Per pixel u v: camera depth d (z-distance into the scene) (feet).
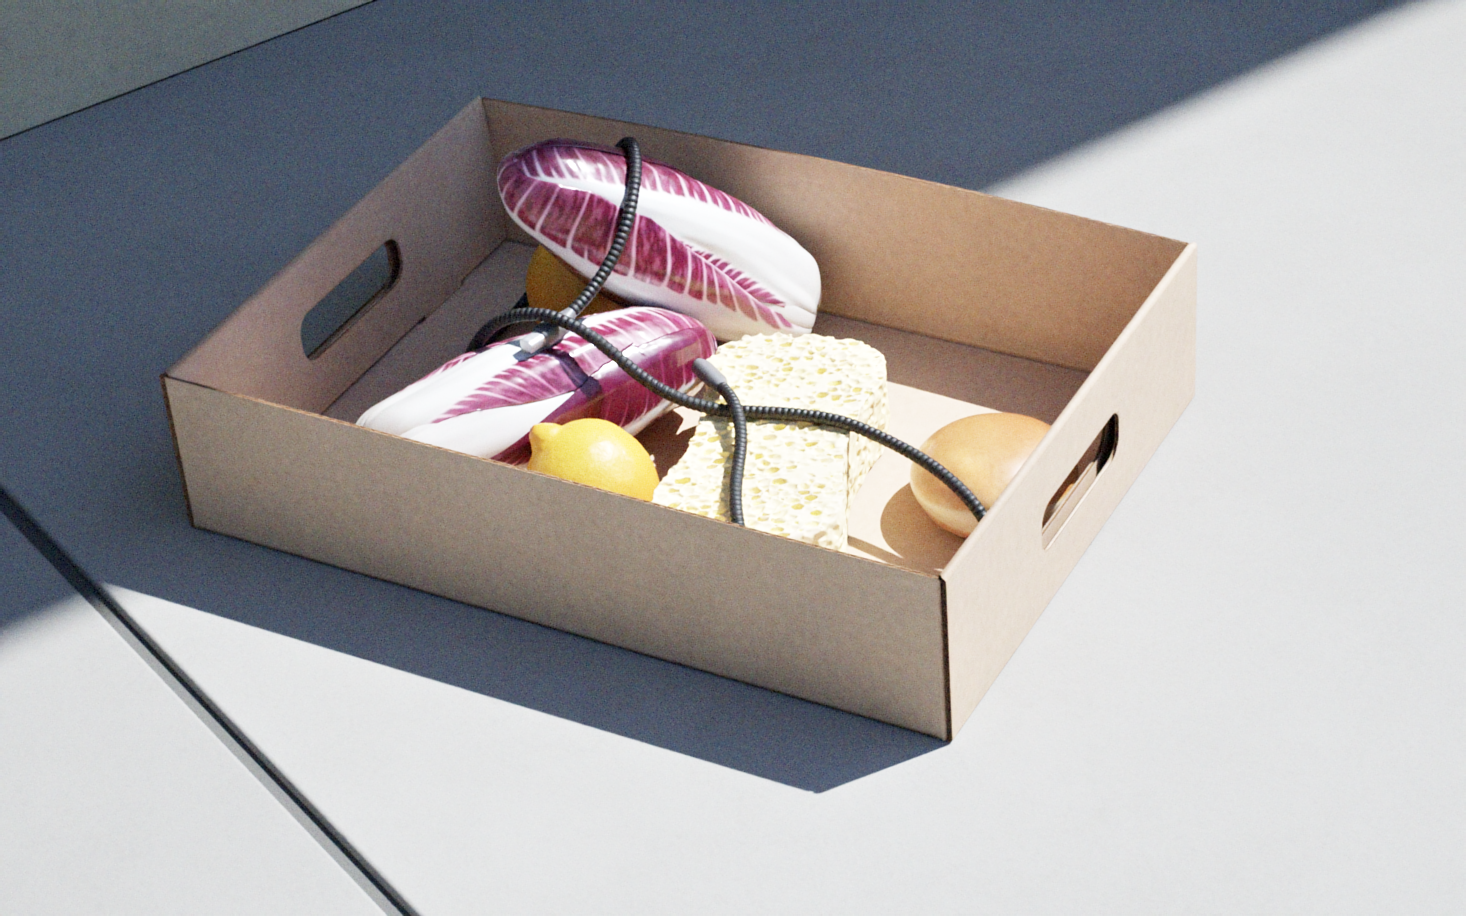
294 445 5.332
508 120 6.107
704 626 5.098
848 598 4.912
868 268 5.892
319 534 5.426
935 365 5.819
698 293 5.663
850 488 5.458
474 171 6.114
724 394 5.445
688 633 5.125
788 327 5.791
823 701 5.062
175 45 6.915
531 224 5.560
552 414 5.435
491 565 5.261
